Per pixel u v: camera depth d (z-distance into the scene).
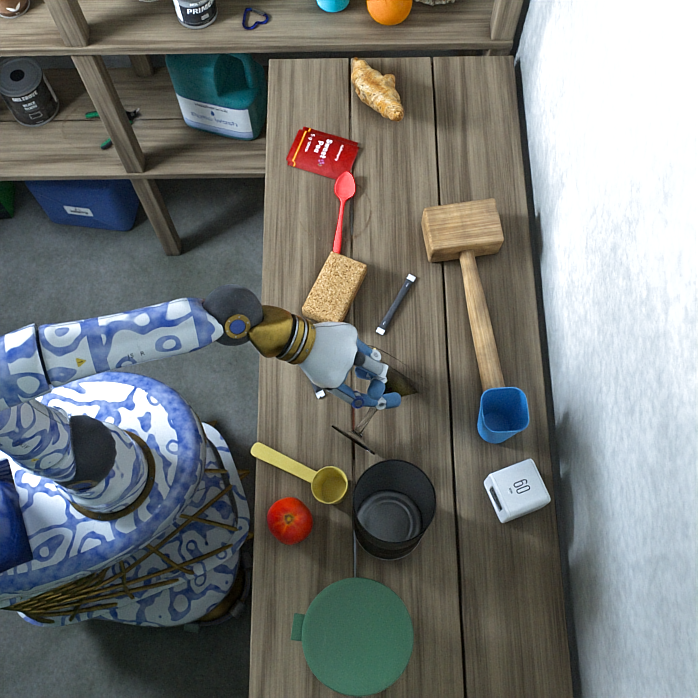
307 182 1.388
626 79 0.908
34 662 1.910
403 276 1.326
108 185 2.108
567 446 1.175
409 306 1.307
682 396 0.762
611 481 0.976
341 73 1.464
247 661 1.904
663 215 0.804
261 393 1.261
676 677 0.783
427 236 1.301
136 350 0.951
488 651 1.128
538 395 1.253
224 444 1.812
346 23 1.490
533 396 1.252
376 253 1.341
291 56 1.966
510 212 1.362
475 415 1.243
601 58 0.998
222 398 2.124
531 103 1.387
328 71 1.466
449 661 1.125
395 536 1.180
